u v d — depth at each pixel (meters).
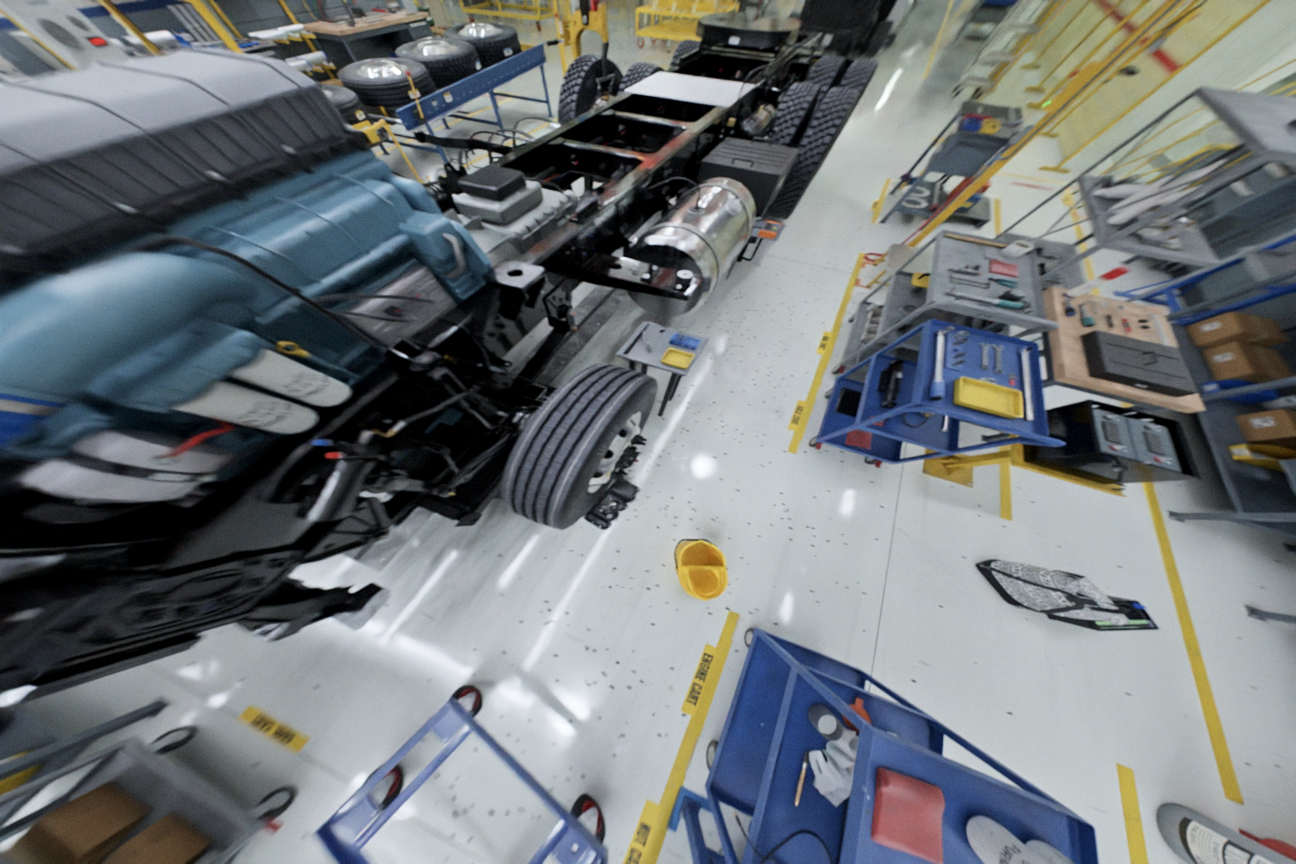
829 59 2.764
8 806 1.075
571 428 0.850
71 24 1.700
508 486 0.909
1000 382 1.324
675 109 2.245
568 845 1.048
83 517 0.529
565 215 1.453
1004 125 2.702
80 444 0.514
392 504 1.187
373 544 1.693
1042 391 1.271
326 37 3.873
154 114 0.495
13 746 1.148
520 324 1.254
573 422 0.846
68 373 0.395
